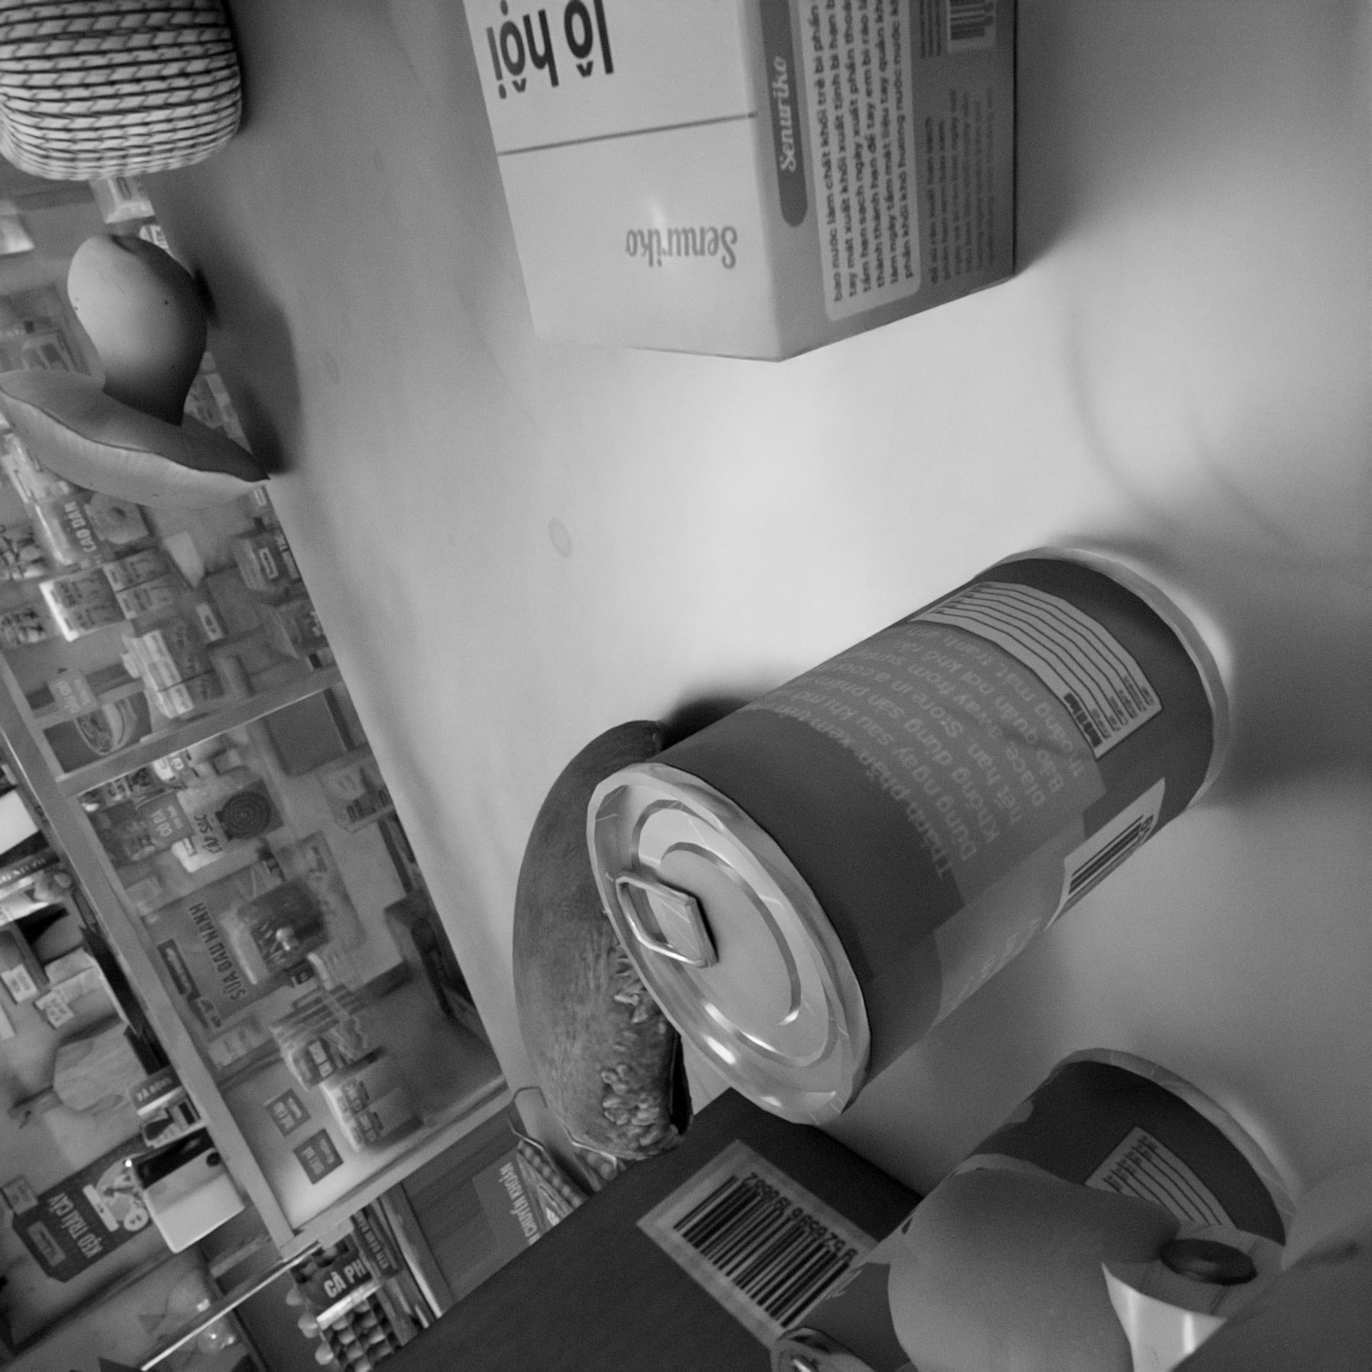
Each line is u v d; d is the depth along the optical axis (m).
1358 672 0.150
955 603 0.169
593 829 0.158
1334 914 0.168
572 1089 0.248
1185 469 0.157
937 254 0.153
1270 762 0.166
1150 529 0.166
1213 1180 0.195
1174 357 0.152
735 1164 0.338
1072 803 0.147
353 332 0.371
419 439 0.365
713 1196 0.329
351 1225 1.544
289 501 0.511
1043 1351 0.087
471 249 0.288
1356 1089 0.179
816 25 0.128
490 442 0.325
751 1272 0.300
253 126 0.364
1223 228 0.140
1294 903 0.173
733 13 0.122
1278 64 0.127
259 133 0.363
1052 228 0.158
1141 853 0.194
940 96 0.144
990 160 0.154
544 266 0.172
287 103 0.337
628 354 0.252
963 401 0.183
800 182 0.133
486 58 0.161
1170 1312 0.081
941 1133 0.288
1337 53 0.123
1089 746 0.150
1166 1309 0.081
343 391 0.400
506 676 0.392
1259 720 0.165
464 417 0.332
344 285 0.360
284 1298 2.978
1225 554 0.158
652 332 0.157
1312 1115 0.188
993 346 0.174
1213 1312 0.079
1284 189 0.132
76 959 2.553
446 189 0.285
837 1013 0.124
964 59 0.145
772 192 0.131
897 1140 0.308
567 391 0.280
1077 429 0.168
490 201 0.271
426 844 0.576
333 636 0.549
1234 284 0.141
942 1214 0.097
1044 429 0.173
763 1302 0.290
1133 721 0.156
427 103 0.275
